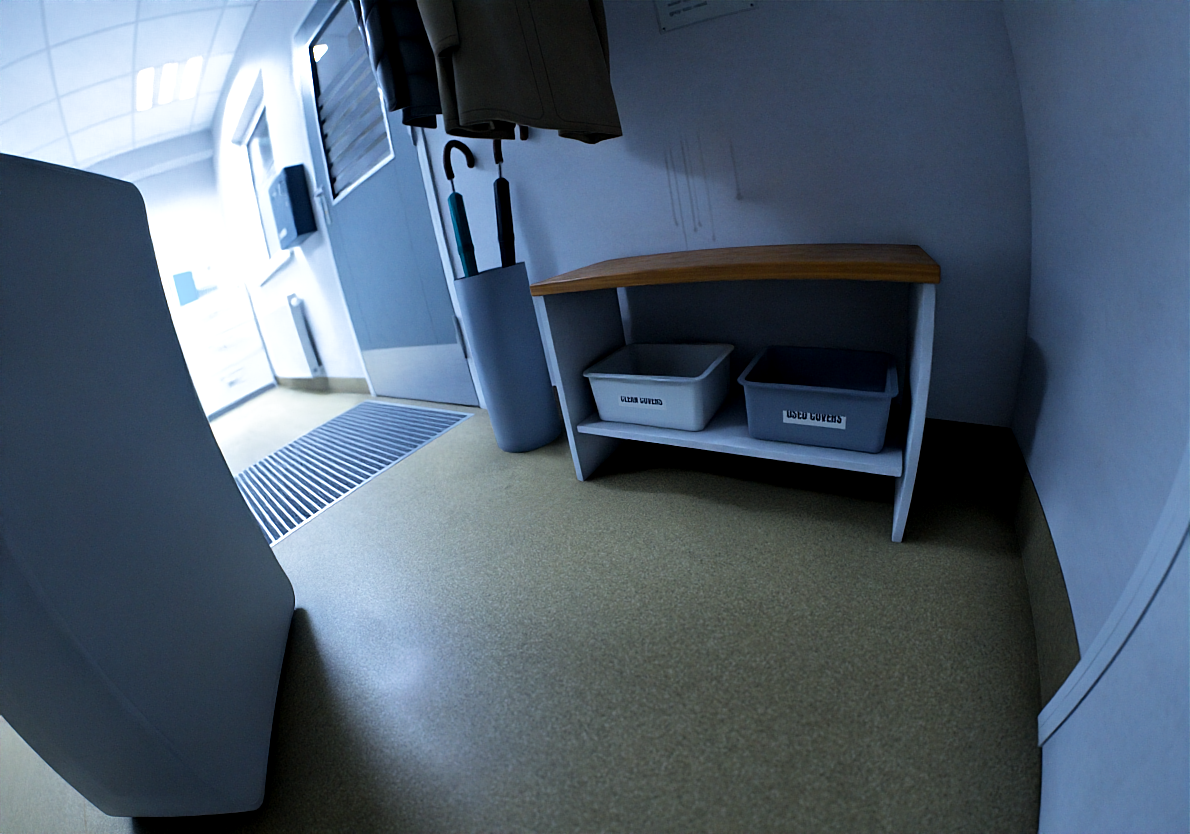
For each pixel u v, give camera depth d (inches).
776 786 14.15
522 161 41.25
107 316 13.74
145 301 17.73
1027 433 21.18
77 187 9.97
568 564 30.53
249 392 129.30
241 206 101.65
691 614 24.32
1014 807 8.18
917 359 20.75
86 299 11.84
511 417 46.28
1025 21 9.62
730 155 30.11
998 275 21.58
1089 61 5.84
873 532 25.97
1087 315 12.24
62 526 8.72
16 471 6.53
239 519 25.41
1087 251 11.33
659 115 31.52
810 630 21.02
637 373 42.30
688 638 22.82
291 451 65.78
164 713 11.00
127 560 12.55
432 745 18.85
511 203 44.62
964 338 25.19
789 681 18.69
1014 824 7.56
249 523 26.75
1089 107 7.41
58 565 7.93
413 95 23.19
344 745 18.73
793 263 21.39
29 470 7.29
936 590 20.09
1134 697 4.77
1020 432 22.62
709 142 30.49
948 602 19.03
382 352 75.12
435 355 64.93
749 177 30.15
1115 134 6.23
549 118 24.99
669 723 18.40
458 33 18.07
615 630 24.46
